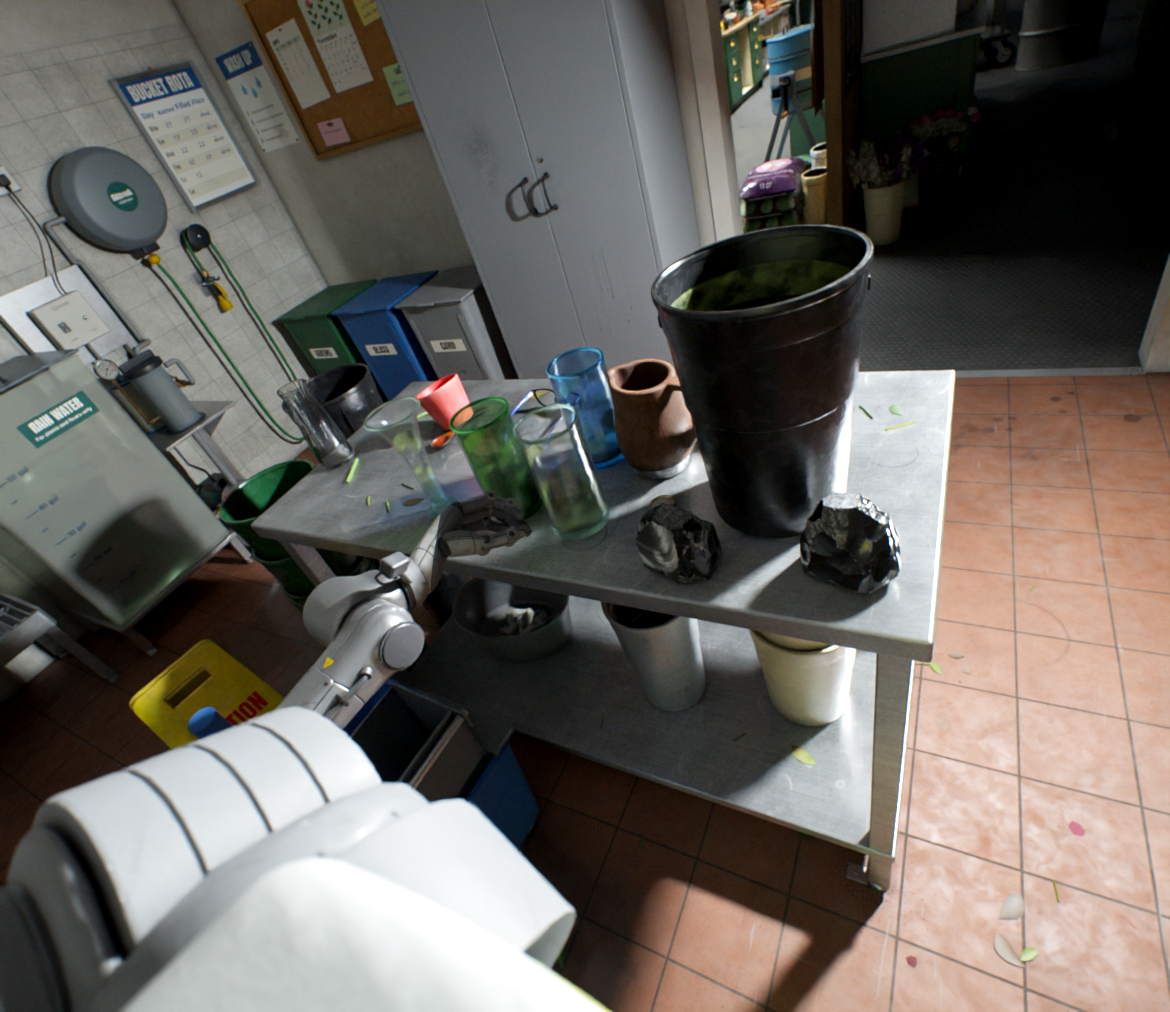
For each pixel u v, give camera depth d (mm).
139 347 2760
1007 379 2332
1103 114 4220
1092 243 2931
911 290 3072
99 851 176
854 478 912
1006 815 1263
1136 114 4049
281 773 218
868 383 1087
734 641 1534
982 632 1582
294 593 1614
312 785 220
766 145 6225
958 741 1397
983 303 2792
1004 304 2737
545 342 2700
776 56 4022
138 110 2760
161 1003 119
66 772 2123
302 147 3083
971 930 1140
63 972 168
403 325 3001
